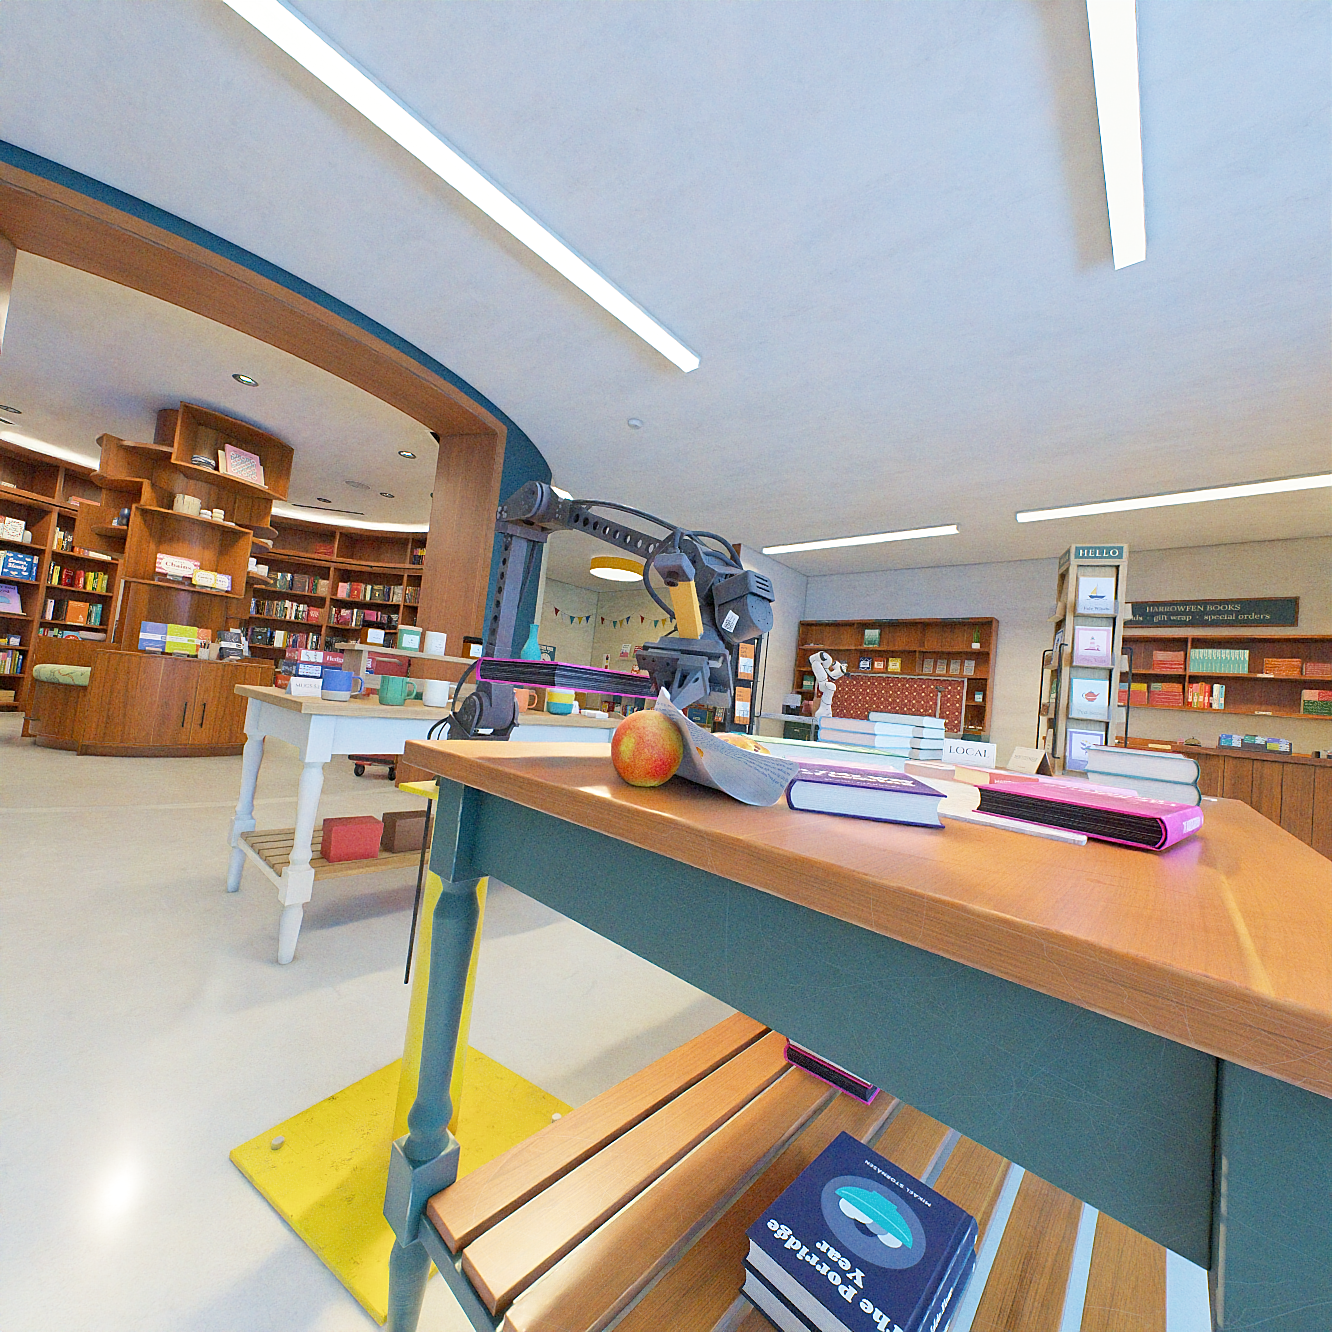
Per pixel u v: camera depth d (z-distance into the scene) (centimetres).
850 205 221.2
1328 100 172.6
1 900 180.2
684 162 211.0
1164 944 27.0
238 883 204.4
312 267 288.7
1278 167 192.6
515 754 72.4
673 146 205.4
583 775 60.5
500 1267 63.6
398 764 415.1
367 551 800.4
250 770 204.7
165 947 161.5
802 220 230.0
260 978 150.7
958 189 210.4
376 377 353.2
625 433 430.8
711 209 229.4
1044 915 29.4
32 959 149.4
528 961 174.6
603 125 200.8
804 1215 67.1
